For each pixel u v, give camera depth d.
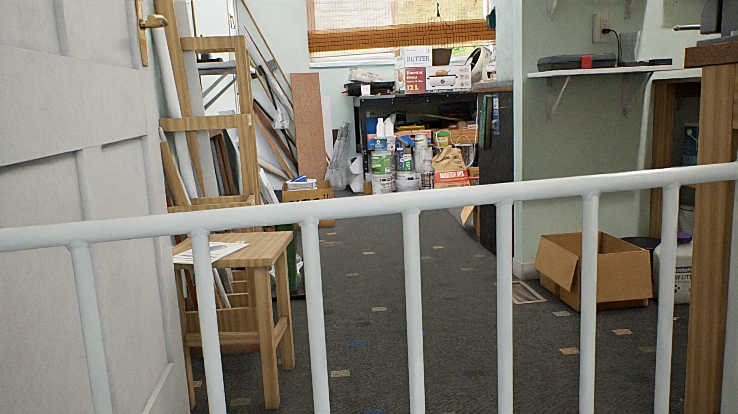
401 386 1.774
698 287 1.192
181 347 1.528
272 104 5.721
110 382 1.026
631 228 2.724
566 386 1.724
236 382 1.853
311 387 1.796
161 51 2.042
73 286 0.913
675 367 1.804
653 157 2.655
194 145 2.199
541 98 2.570
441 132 5.180
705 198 1.153
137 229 0.497
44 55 0.833
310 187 4.189
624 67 2.319
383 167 4.975
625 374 1.777
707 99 1.128
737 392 0.687
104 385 0.516
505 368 0.610
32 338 0.772
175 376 1.447
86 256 0.495
